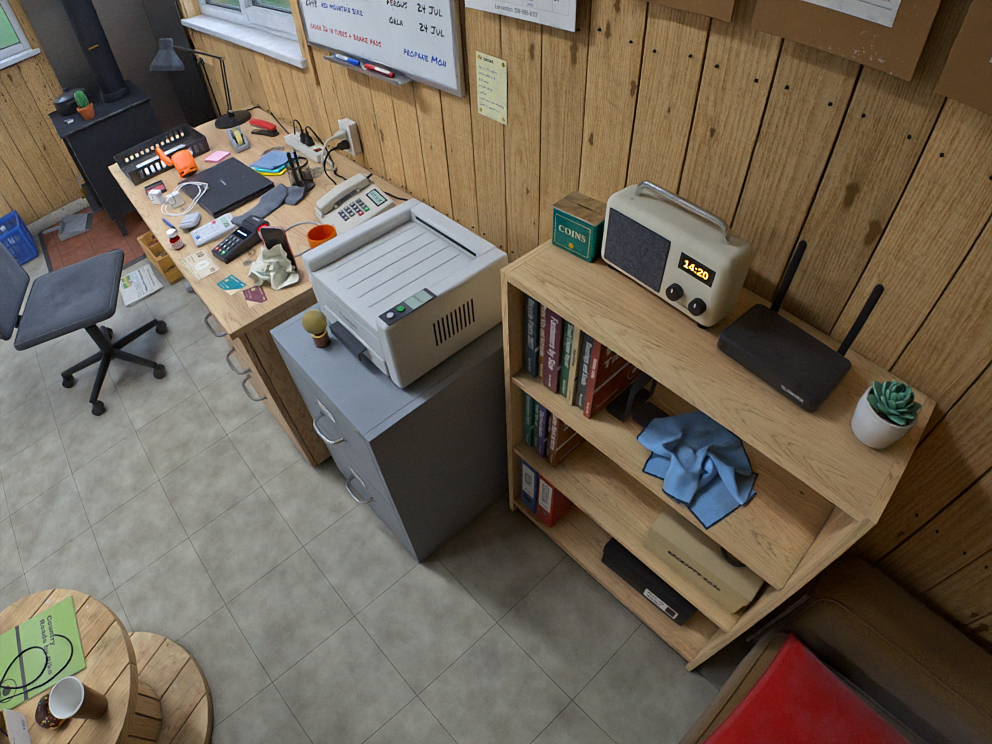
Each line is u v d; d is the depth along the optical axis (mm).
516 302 1076
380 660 1454
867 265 771
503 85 1127
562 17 882
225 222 1626
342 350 1285
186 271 1497
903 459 702
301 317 1369
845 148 685
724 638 1135
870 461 704
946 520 854
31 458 1931
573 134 1065
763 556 925
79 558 1650
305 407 1665
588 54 928
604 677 1404
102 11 2665
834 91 653
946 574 905
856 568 987
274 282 1409
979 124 532
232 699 1374
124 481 1860
